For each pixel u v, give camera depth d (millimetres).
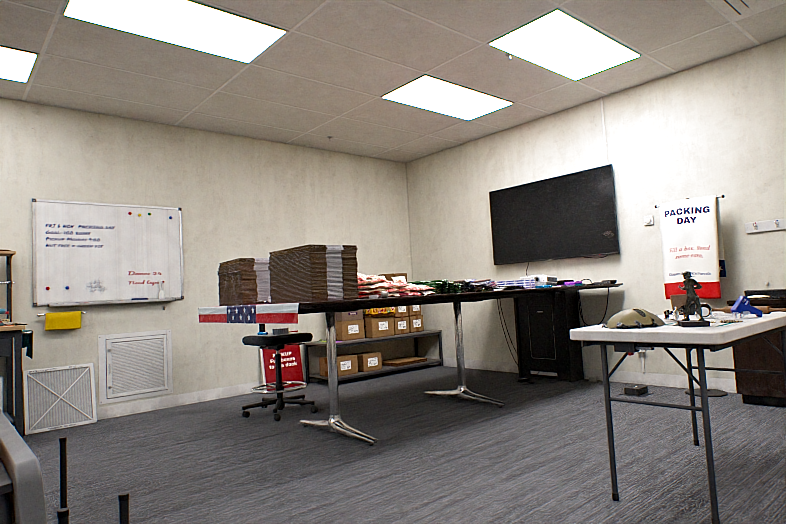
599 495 2340
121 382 4687
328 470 2882
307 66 4048
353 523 2193
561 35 3754
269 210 5791
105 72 3958
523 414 3897
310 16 3328
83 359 4519
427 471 2777
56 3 3039
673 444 2998
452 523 2141
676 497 2272
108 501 2601
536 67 4304
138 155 4953
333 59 3953
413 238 7075
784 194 3985
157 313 4941
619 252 4873
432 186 6806
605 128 5050
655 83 4700
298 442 3479
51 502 2632
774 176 4033
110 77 4048
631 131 4862
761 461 2649
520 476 2628
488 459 2917
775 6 3529
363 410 4336
